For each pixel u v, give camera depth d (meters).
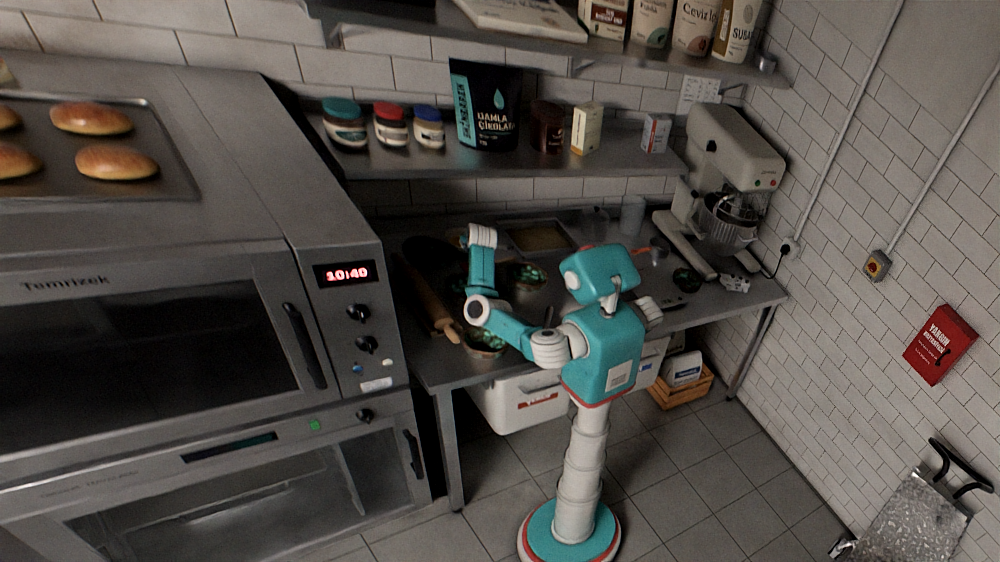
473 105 1.581
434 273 1.829
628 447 2.767
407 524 2.112
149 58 1.220
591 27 1.630
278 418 1.398
